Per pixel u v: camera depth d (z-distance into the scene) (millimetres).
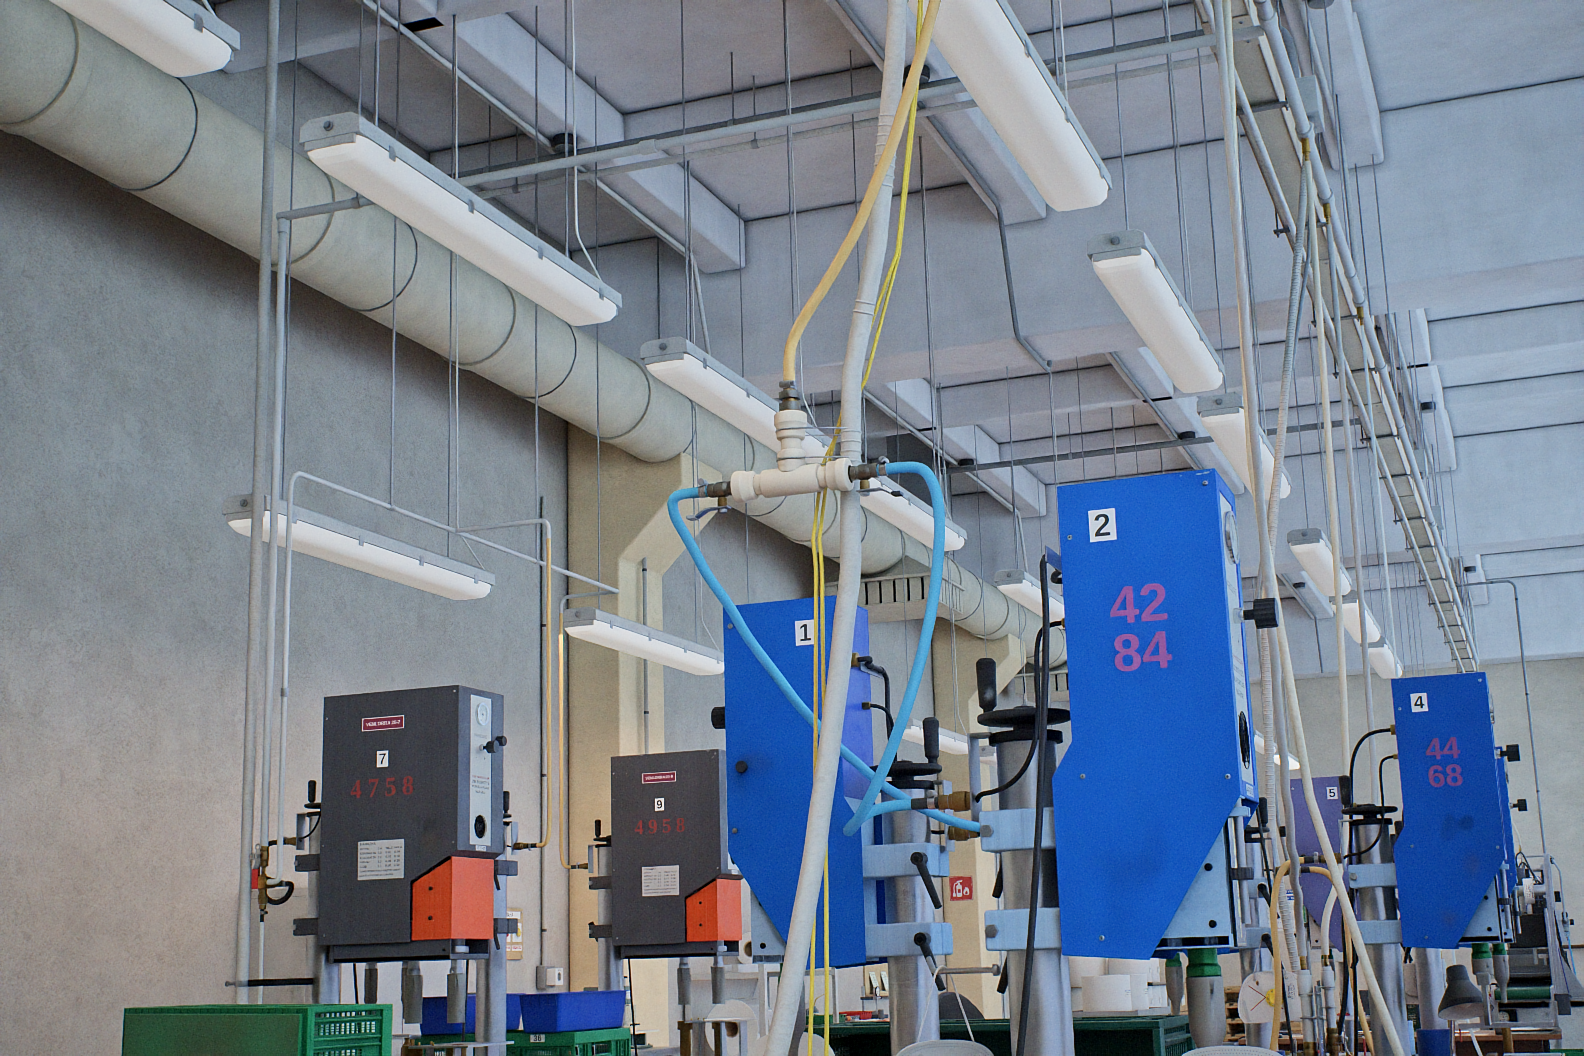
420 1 6823
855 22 6996
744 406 6167
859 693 2894
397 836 5141
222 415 7073
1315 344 11629
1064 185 4468
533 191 9132
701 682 10864
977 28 3705
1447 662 19496
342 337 7861
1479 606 19481
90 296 6476
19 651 6001
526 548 9123
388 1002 6925
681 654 8002
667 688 10432
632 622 7588
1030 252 8997
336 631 7602
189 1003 6565
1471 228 8300
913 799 2268
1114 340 9007
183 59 3729
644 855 6863
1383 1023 3461
